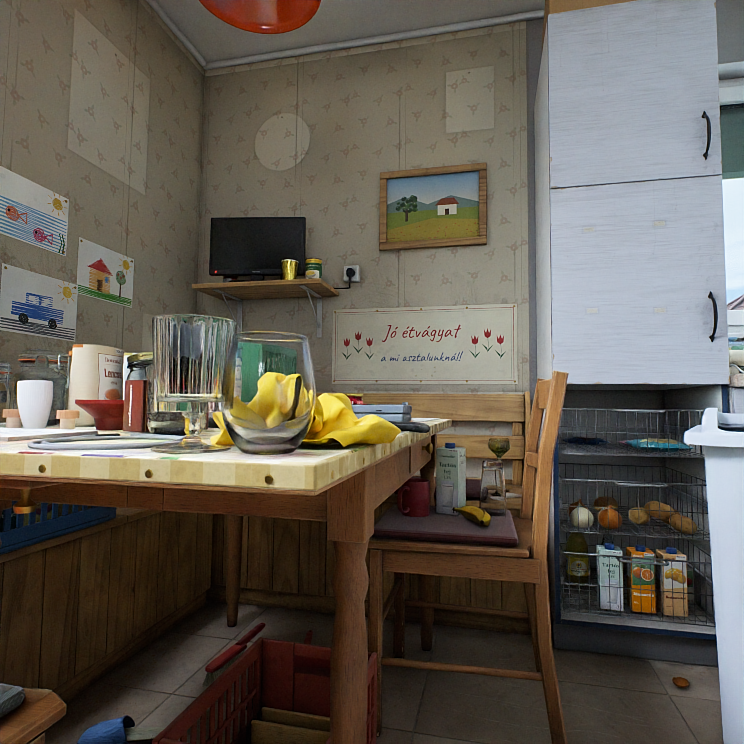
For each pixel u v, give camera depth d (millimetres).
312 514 769
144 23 2229
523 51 2324
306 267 2266
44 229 1722
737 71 2178
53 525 1232
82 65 1888
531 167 2280
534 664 1561
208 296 2605
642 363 1598
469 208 2321
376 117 2464
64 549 1307
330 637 1727
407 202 2390
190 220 2565
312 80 2556
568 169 1690
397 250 2394
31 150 1677
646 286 1611
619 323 1621
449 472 1458
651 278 1609
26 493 618
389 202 2410
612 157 1661
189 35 2481
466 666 1199
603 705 1350
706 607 1642
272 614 1911
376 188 2439
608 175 1660
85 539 1374
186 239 2530
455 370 2291
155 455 440
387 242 2385
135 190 2168
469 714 1304
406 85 2441
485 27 2372
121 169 2086
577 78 1704
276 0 1366
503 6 2280
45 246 1726
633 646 1611
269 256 2346
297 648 1211
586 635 1644
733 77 2217
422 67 2429
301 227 2348
